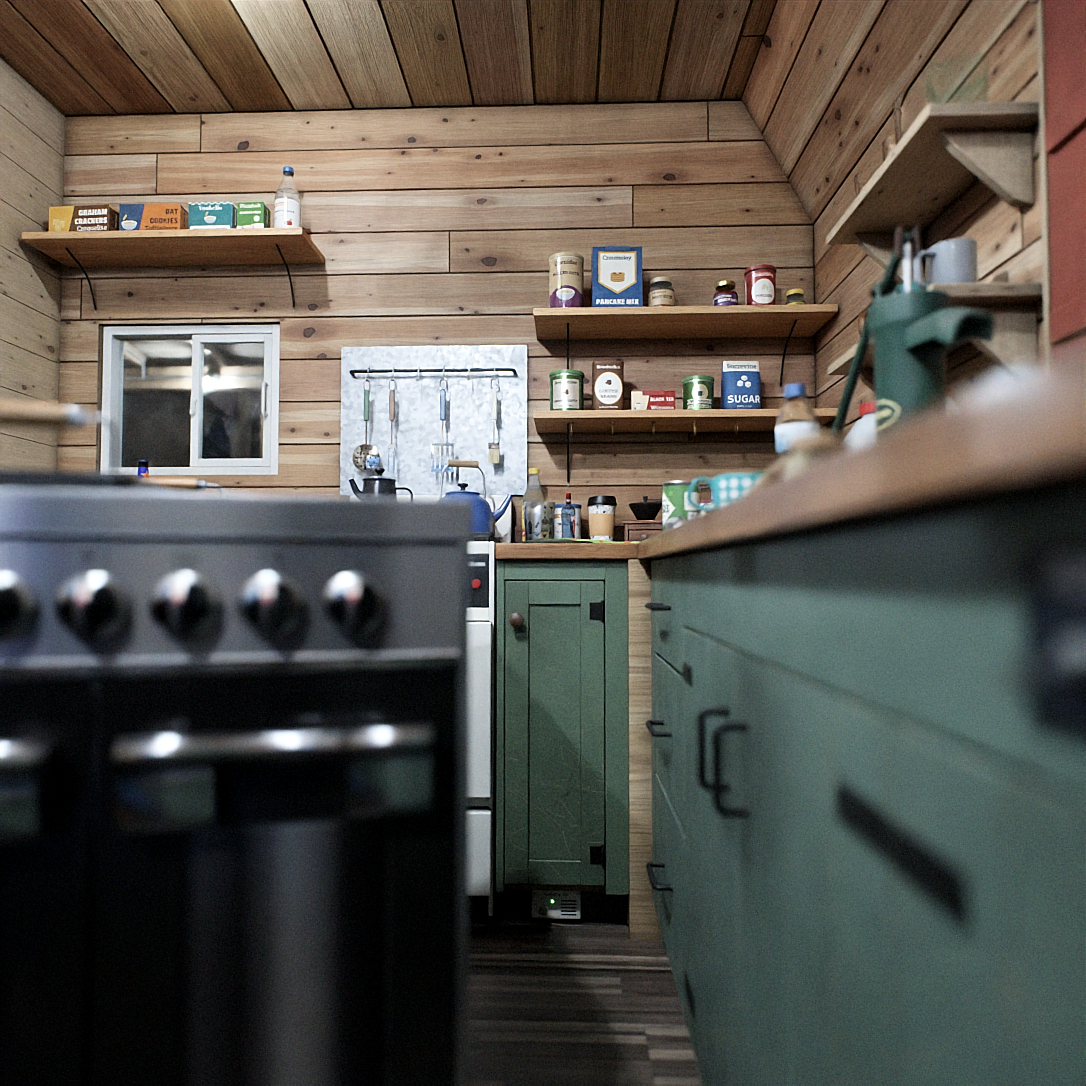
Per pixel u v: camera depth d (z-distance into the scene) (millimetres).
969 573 355
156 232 2229
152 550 675
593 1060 1266
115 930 658
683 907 1230
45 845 648
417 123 2426
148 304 2440
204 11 2013
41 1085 641
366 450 2318
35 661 650
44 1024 643
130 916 661
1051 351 1171
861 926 485
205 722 681
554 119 2408
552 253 2394
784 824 657
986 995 341
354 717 710
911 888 415
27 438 2299
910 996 416
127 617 669
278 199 2293
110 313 2444
